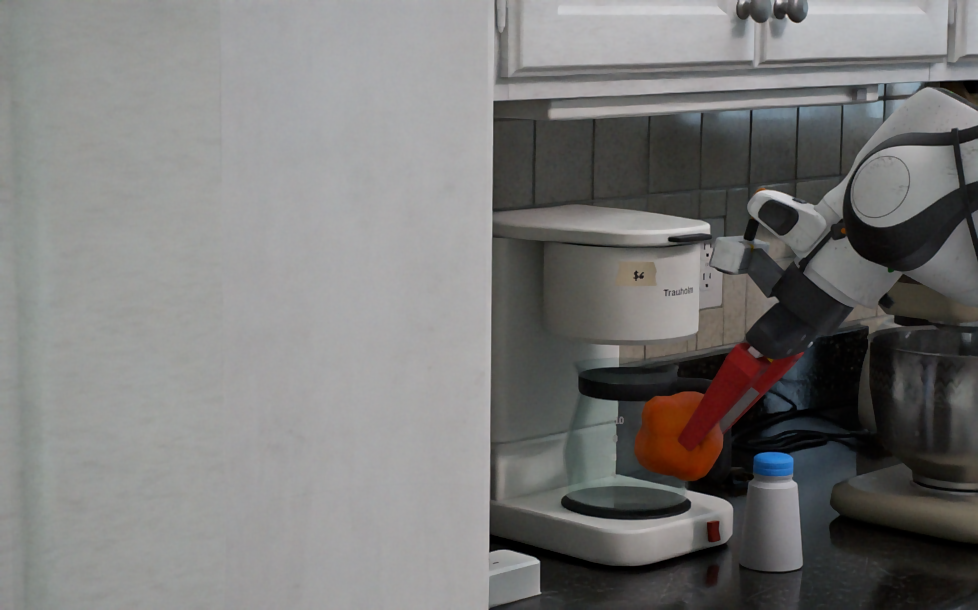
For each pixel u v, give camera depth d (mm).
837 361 2827
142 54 849
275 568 1104
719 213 2629
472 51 1169
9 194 824
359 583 1150
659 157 2530
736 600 1904
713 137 2603
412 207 1148
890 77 2332
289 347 1094
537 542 2062
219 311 890
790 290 1671
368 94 1115
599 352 2181
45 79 821
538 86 1913
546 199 2390
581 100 1984
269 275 1079
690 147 2572
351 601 1148
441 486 1189
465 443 1200
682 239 1985
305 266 1096
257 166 1065
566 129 2402
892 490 2182
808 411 2767
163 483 881
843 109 2802
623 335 2004
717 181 2618
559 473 2162
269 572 1101
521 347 2098
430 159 1154
